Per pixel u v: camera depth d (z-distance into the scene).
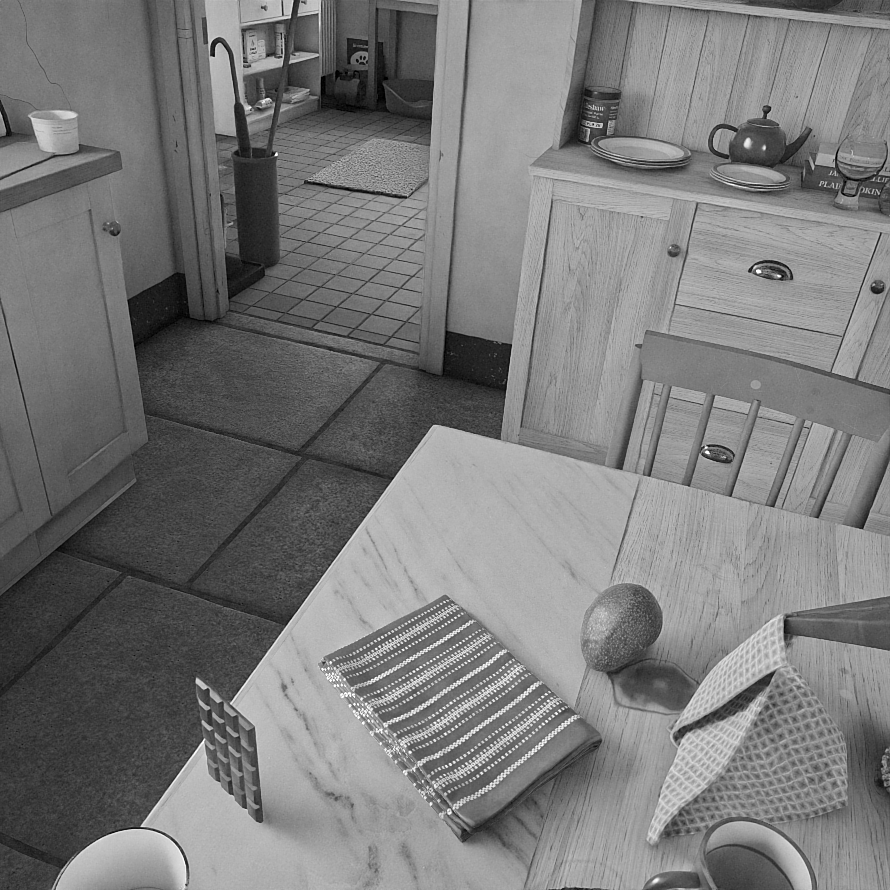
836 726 0.771
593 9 2.204
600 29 2.233
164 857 0.566
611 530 1.042
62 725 1.643
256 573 2.046
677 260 2.058
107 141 2.629
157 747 1.616
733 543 1.039
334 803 0.704
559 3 2.255
